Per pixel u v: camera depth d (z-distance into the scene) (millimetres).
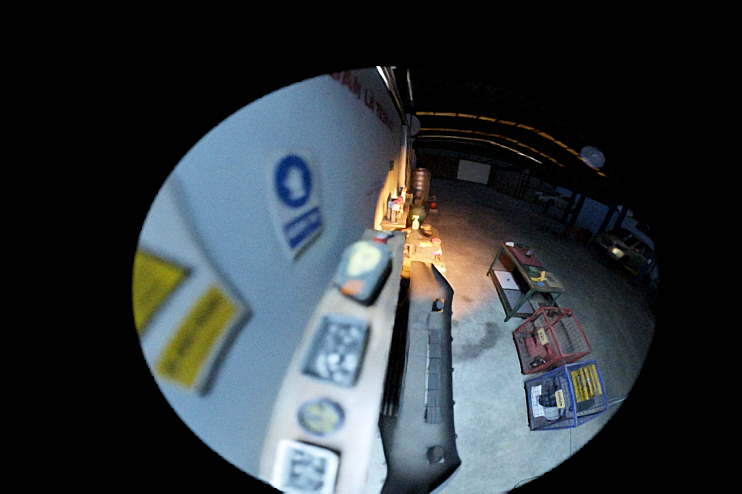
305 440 255
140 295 63
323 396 357
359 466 218
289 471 158
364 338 443
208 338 174
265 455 189
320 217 500
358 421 315
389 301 618
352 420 315
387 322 549
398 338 1358
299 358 433
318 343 432
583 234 5493
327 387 378
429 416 906
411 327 1478
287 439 246
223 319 209
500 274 2945
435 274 1515
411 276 1492
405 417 911
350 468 211
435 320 1517
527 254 2195
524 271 1966
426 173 4925
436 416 898
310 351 387
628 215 4363
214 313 190
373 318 559
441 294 1586
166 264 100
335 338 457
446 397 992
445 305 1539
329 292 643
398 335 1386
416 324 1481
